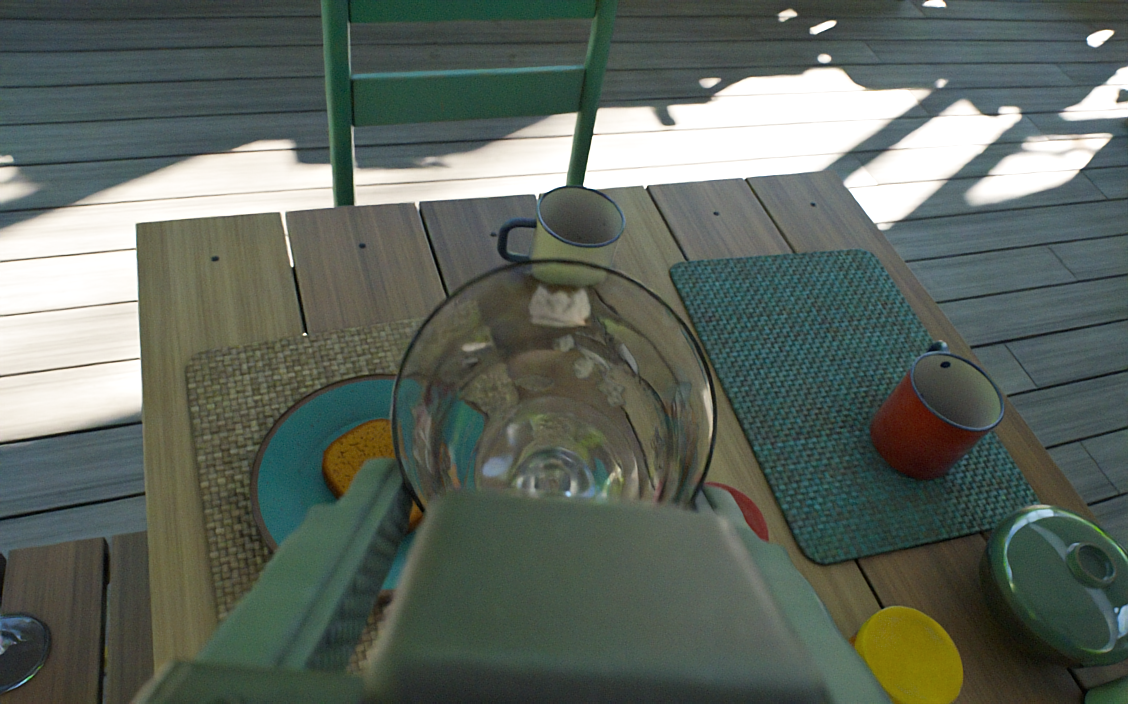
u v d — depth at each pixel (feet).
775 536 2.291
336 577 0.439
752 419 2.520
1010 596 2.067
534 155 7.091
